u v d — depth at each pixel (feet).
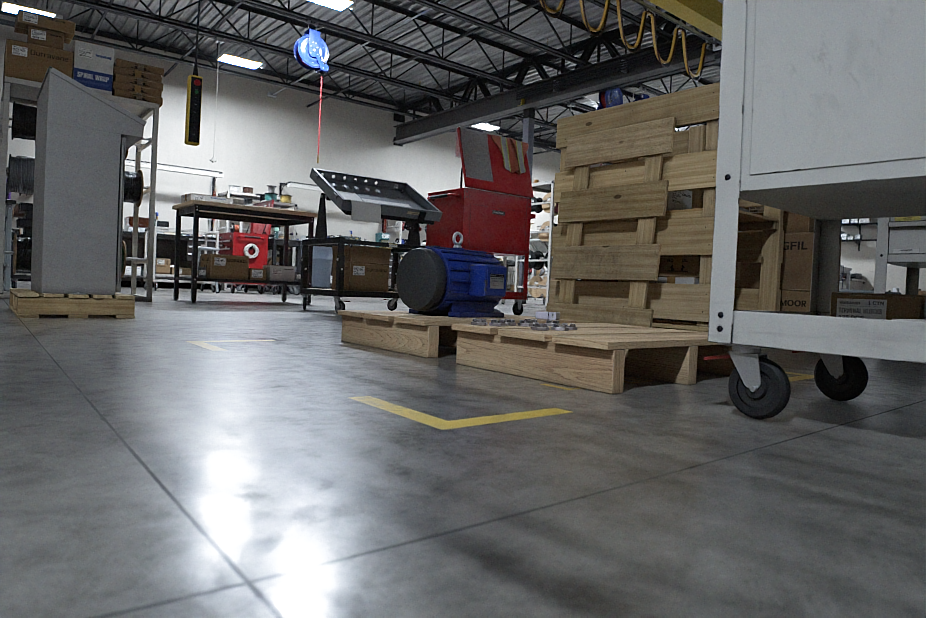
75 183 10.231
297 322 11.581
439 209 18.215
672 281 10.110
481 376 5.583
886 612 1.542
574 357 5.191
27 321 9.058
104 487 2.231
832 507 2.359
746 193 4.129
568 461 2.899
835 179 3.597
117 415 3.379
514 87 35.660
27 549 1.687
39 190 10.753
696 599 1.601
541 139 53.900
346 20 30.872
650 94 40.418
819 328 3.663
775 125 3.868
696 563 1.824
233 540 1.845
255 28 32.206
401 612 1.484
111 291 10.669
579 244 10.772
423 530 2.001
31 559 1.629
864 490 2.586
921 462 3.078
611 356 4.896
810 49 3.698
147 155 35.010
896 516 2.269
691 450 3.193
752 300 10.768
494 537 1.970
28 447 2.668
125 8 28.374
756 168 3.964
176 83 35.732
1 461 2.447
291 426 3.345
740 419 4.067
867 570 1.794
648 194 9.678
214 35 28.535
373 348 7.569
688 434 3.565
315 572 1.670
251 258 30.703
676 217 9.798
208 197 19.304
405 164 45.798
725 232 4.126
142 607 1.433
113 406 3.600
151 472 2.437
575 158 10.961
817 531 2.104
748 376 4.085
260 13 29.944
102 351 6.063
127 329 8.555
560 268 10.904
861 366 4.828
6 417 3.179
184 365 5.400
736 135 4.069
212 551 1.761
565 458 2.950
